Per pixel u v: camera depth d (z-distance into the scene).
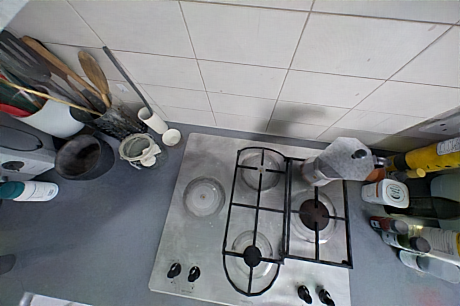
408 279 0.448
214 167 0.548
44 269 0.459
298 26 0.237
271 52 0.283
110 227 0.495
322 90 0.352
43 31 0.313
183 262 0.456
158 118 0.532
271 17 0.231
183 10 0.239
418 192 0.526
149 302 0.433
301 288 0.427
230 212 0.465
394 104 0.360
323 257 0.459
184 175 0.539
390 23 0.216
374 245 0.476
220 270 0.449
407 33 0.224
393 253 0.469
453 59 0.248
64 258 0.468
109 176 0.547
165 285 0.439
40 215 0.507
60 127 0.499
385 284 0.444
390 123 0.430
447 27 0.211
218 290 0.434
